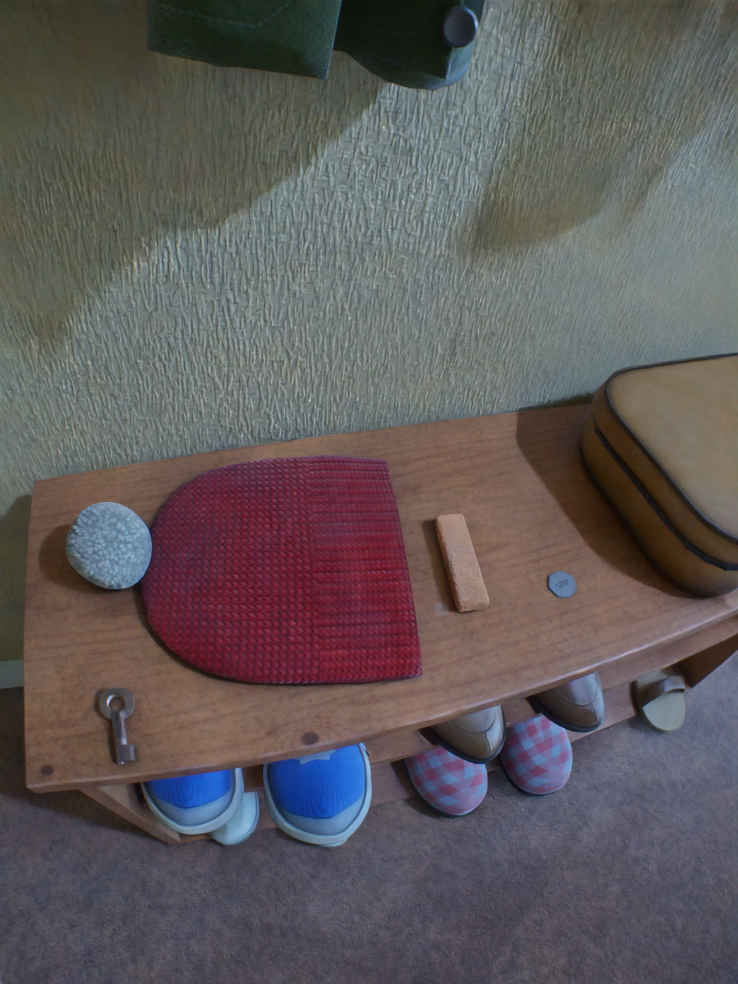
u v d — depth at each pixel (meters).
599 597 0.479
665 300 0.585
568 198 0.459
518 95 0.374
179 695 0.386
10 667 0.730
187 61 0.298
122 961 0.568
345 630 0.413
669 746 0.835
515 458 0.577
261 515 0.469
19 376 0.429
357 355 0.534
